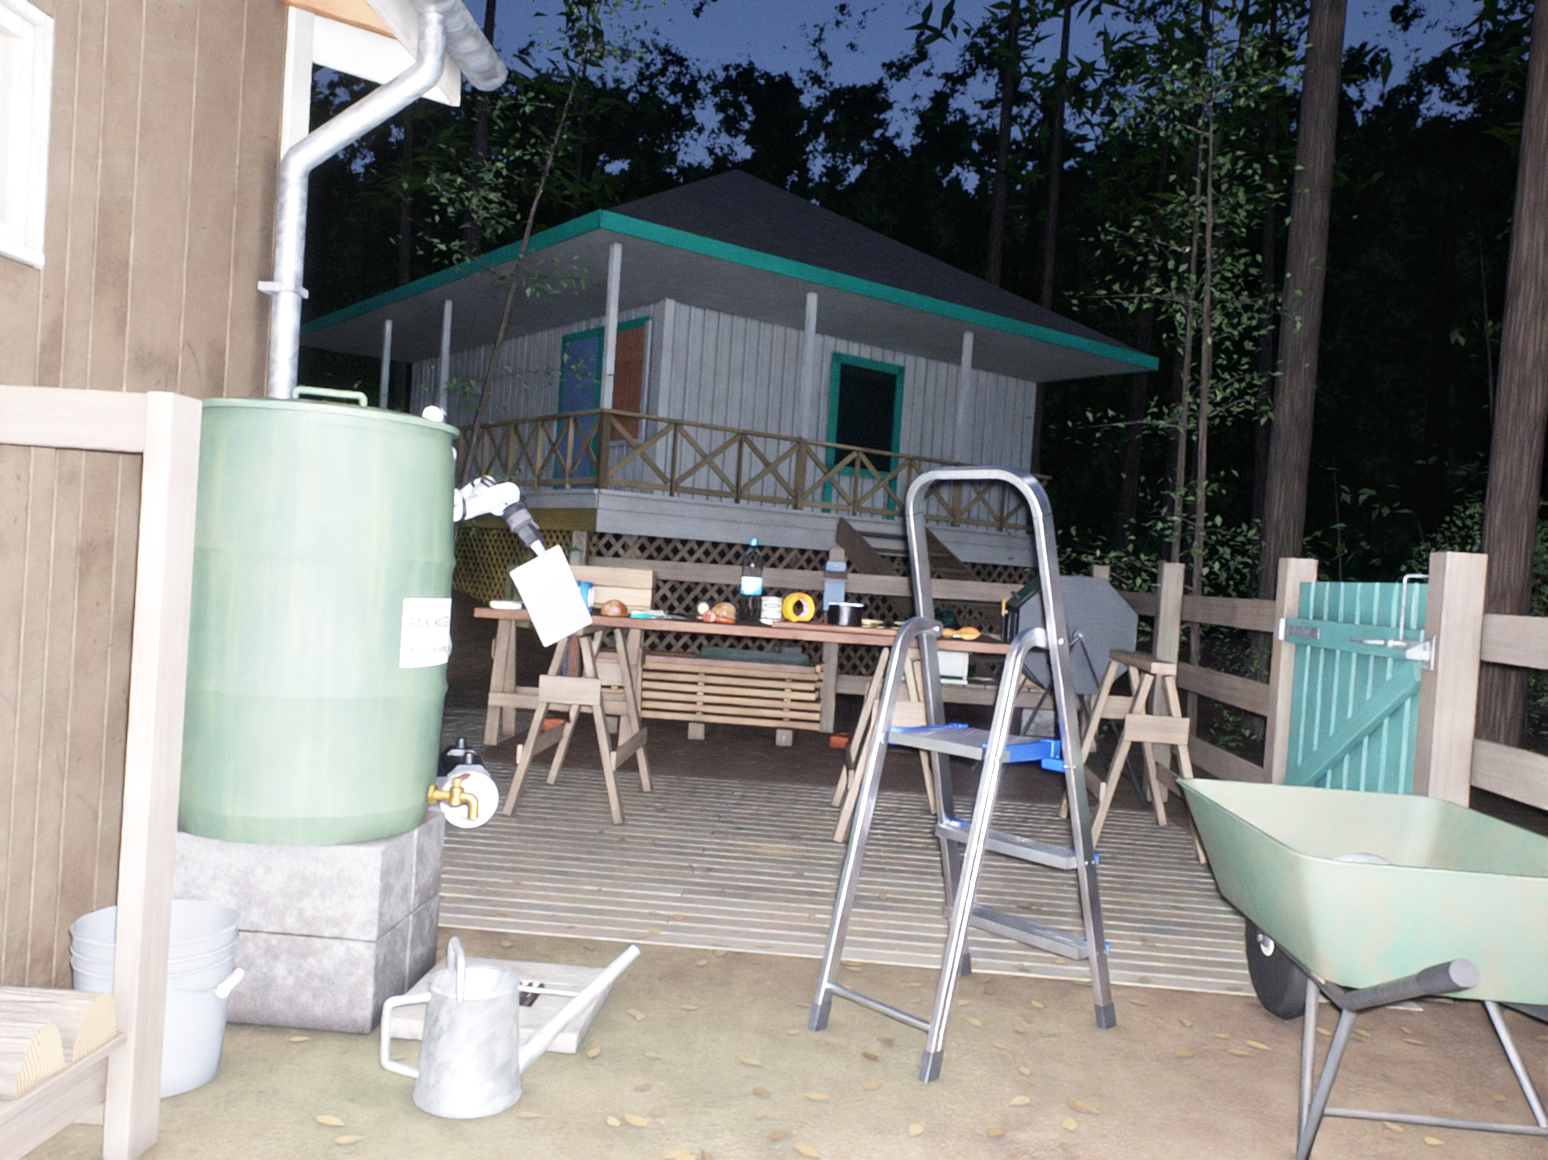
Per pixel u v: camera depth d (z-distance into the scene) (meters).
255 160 2.979
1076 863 2.709
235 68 2.860
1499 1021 2.291
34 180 2.210
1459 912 2.070
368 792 2.472
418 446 2.522
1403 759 3.366
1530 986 2.110
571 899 3.523
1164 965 3.286
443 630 2.642
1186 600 5.776
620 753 4.656
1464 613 3.111
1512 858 2.477
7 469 2.179
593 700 4.538
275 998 2.466
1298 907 2.186
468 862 3.861
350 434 2.416
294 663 2.383
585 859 4.000
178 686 1.948
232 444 2.391
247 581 2.376
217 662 2.391
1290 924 2.267
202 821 2.425
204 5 2.713
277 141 3.083
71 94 2.286
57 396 1.911
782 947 3.205
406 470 2.492
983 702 6.861
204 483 2.420
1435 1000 3.129
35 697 2.296
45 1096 1.751
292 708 2.385
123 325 2.491
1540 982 2.105
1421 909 2.074
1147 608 6.496
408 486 2.497
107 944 2.082
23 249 2.154
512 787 4.575
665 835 4.426
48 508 2.296
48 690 2.333
